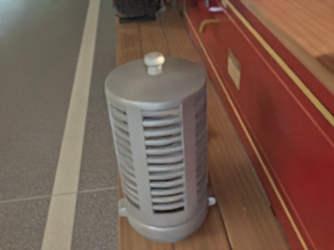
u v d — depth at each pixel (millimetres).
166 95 552
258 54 750
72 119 2076
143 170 619
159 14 1878
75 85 2413
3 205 1555
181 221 691
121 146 634
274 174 738
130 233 747
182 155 608
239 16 848
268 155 761
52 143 1899
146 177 626
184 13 1720
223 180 857
